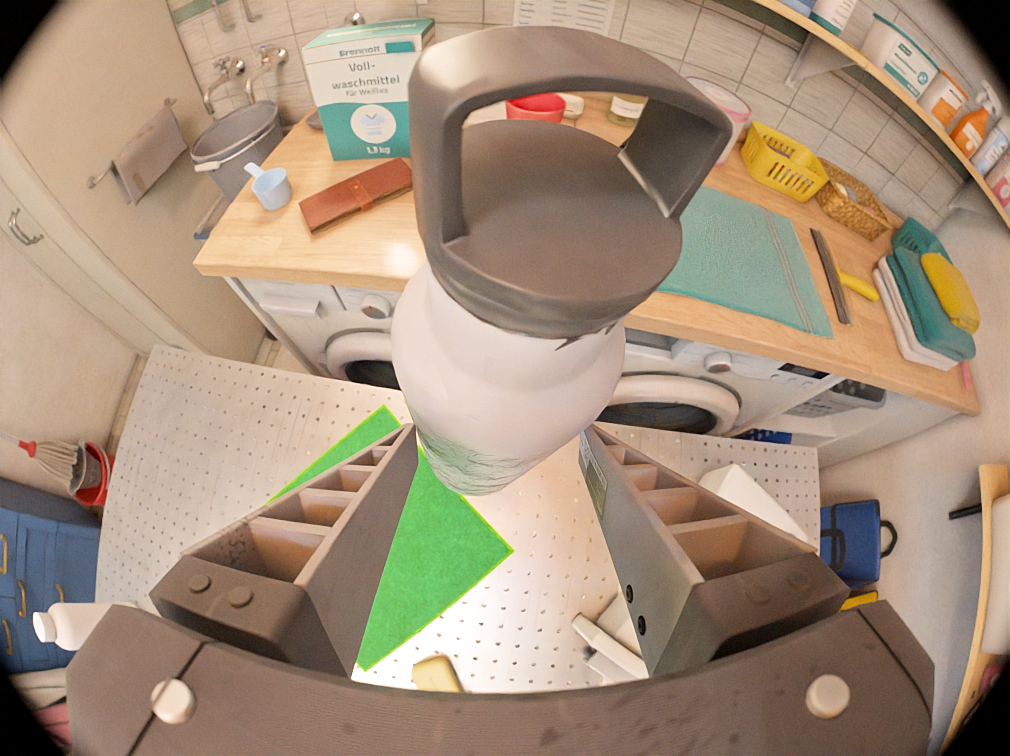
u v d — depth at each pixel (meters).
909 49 0.202
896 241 0.638
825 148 0.635
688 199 0.060
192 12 0.423
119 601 0.332
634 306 0.061
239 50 0.588
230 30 0.521
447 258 0.055
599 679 0.378
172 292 0.854
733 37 0.486
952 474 0.542
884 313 0.534
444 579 0.426
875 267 0.595
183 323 0.931
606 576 0.438
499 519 0.464
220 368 0.522
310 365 0.952
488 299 0.057
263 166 0.579
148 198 0.655
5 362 0.513
